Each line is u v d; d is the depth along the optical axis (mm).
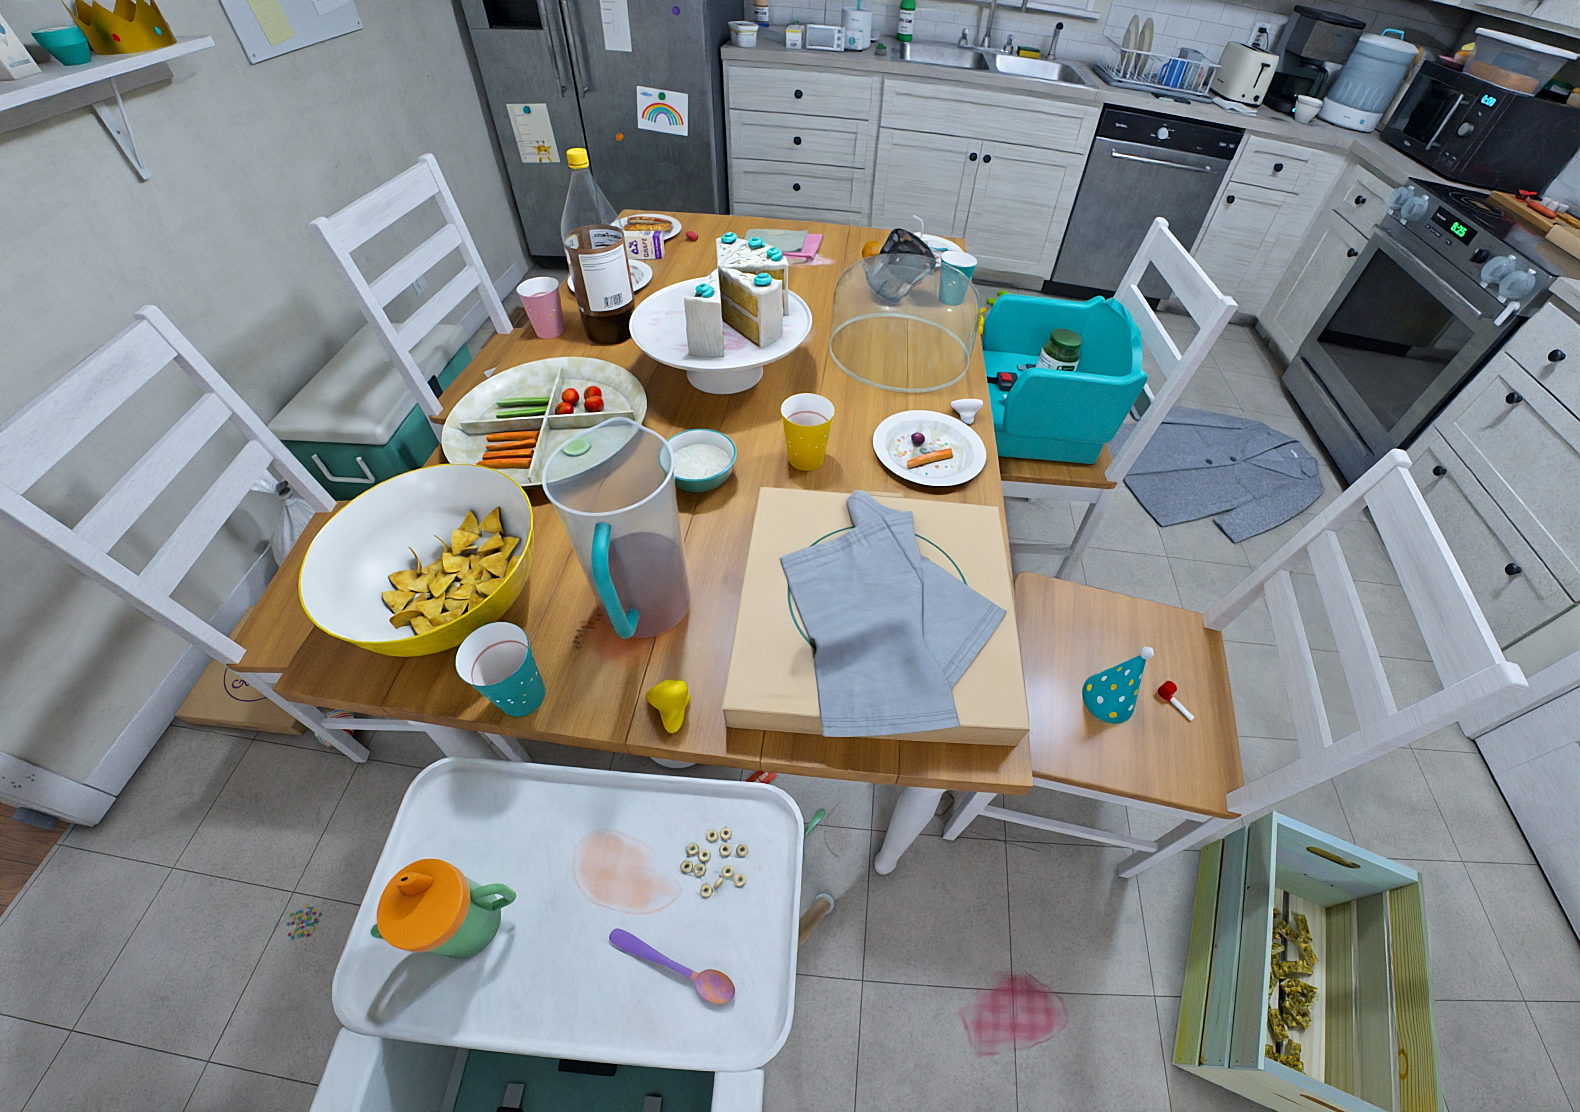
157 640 1310
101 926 1077
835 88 2270
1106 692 1018
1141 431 1306
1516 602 1517
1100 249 2670
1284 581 1000
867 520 806
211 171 1290
